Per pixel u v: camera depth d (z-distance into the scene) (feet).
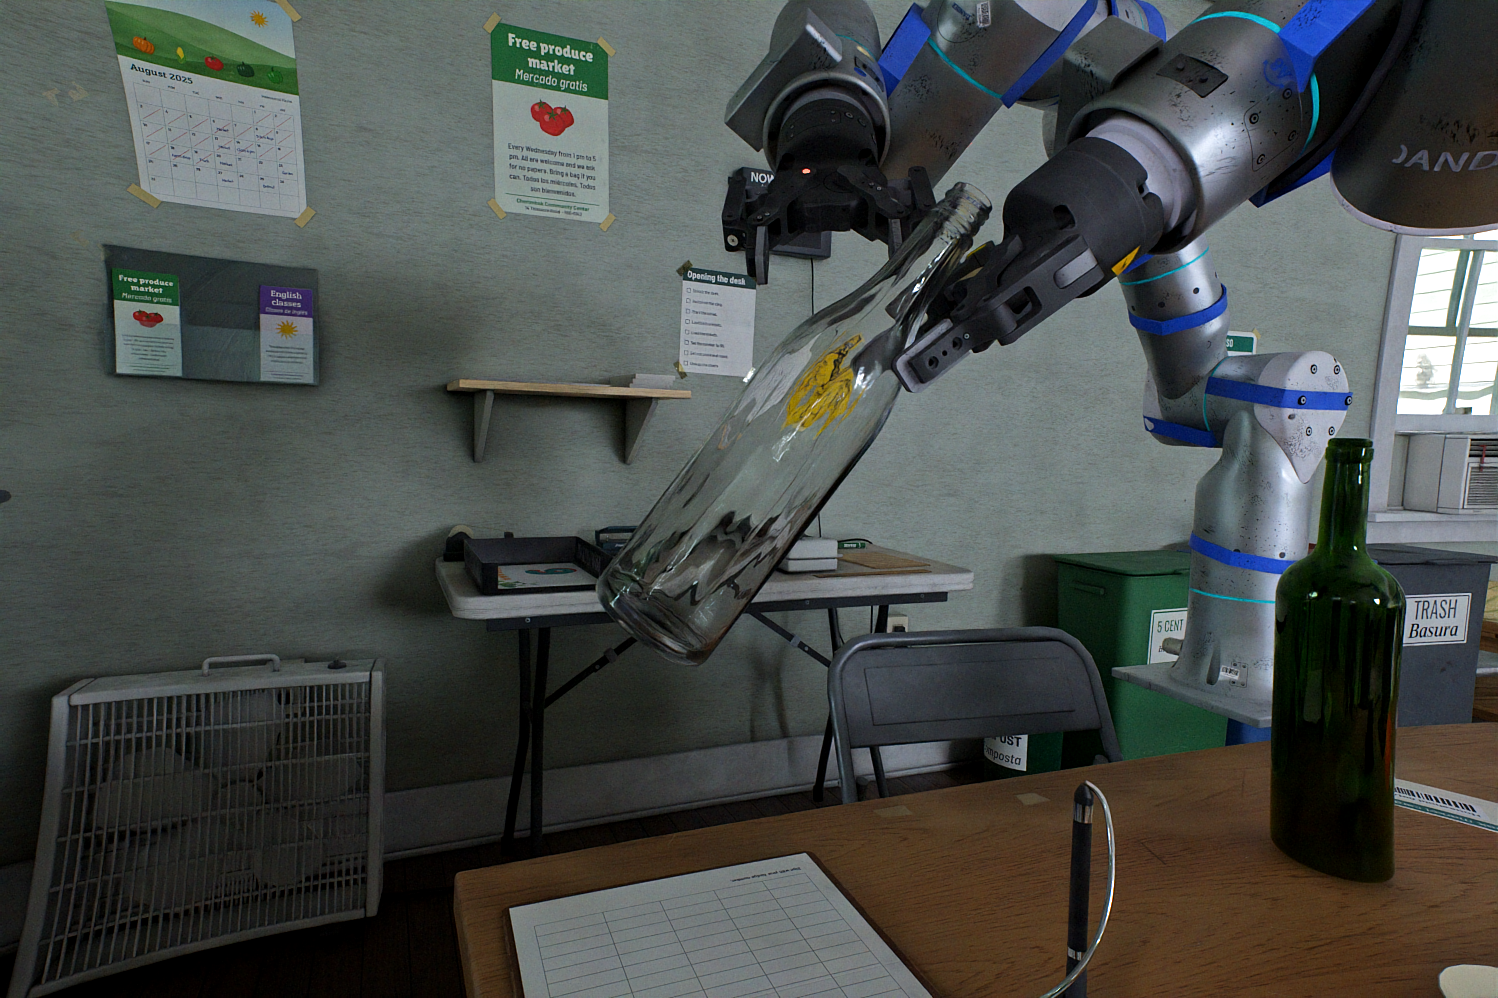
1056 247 1.435
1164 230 1.655
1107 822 1.453
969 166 8.828
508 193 7.100
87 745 5.850
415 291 6.889
